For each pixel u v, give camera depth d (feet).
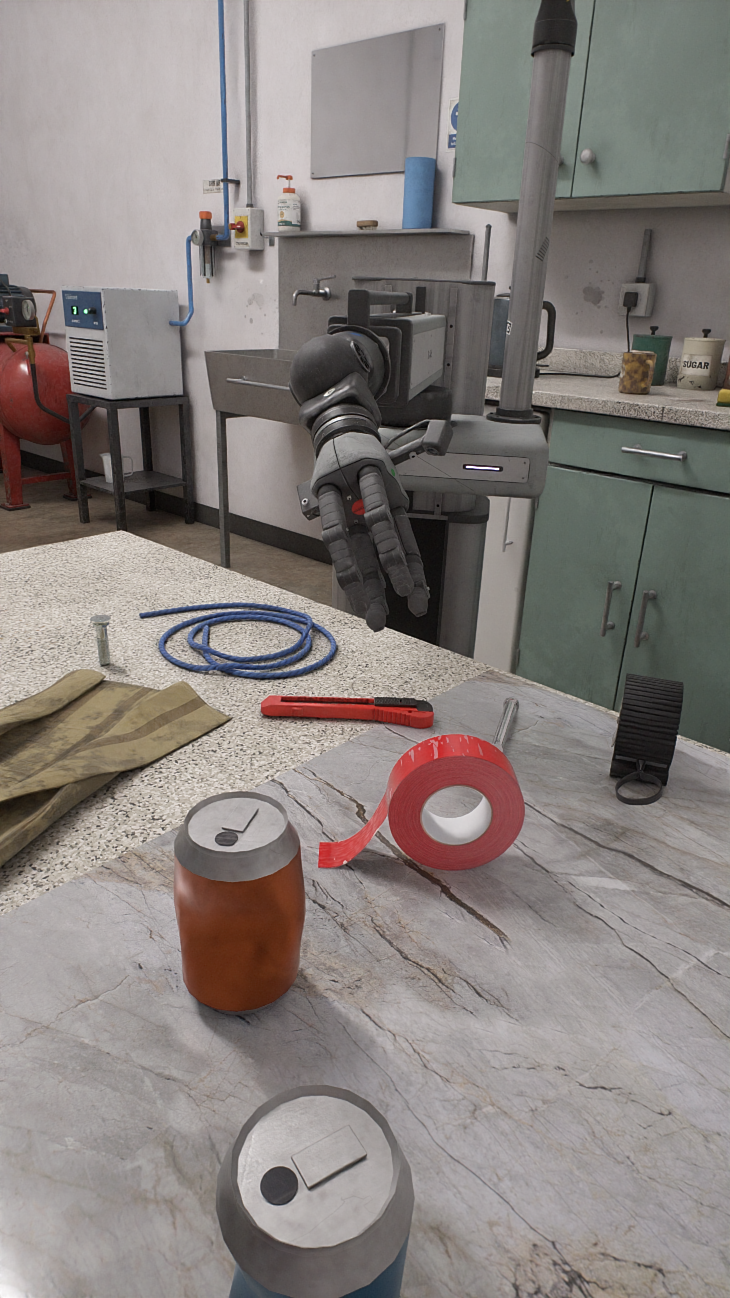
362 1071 1.383
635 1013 1.518
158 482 13.302
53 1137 1.256
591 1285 1.095
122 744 2.273
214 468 13.160
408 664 2.925
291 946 1.445
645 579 6.640
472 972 1.595
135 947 1.622
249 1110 1.309
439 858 1.860
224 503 11.240
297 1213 0.817
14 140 14.408
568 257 8.332
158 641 3.030
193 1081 1.353
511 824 1.825
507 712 2.509
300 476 11.868
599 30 6.649
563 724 2.544
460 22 8.415
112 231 13.248
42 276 15.005
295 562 11.987
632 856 1.949
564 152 7.104
